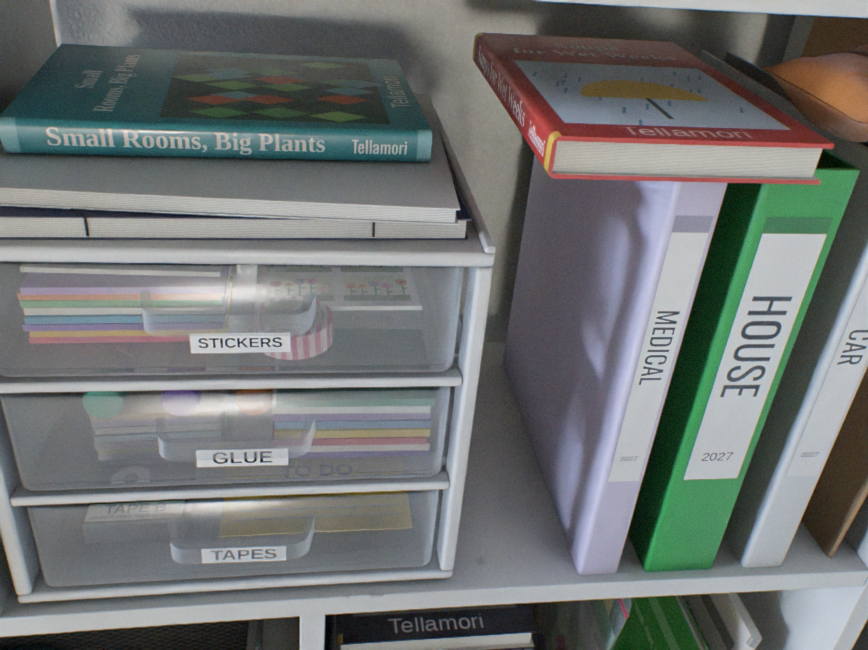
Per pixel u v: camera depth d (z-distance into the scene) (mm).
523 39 523
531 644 608
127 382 425
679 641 695
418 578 533
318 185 414
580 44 524
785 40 730
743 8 358
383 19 674
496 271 815
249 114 441
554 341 606
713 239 466
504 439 671
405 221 405
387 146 441
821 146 384
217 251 392
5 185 382
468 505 602
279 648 924
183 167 419
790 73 472
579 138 365
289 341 425
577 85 438
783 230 430
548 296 620
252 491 475
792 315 460
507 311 842
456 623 596
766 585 575
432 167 449
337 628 587
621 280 477
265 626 947
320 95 481
